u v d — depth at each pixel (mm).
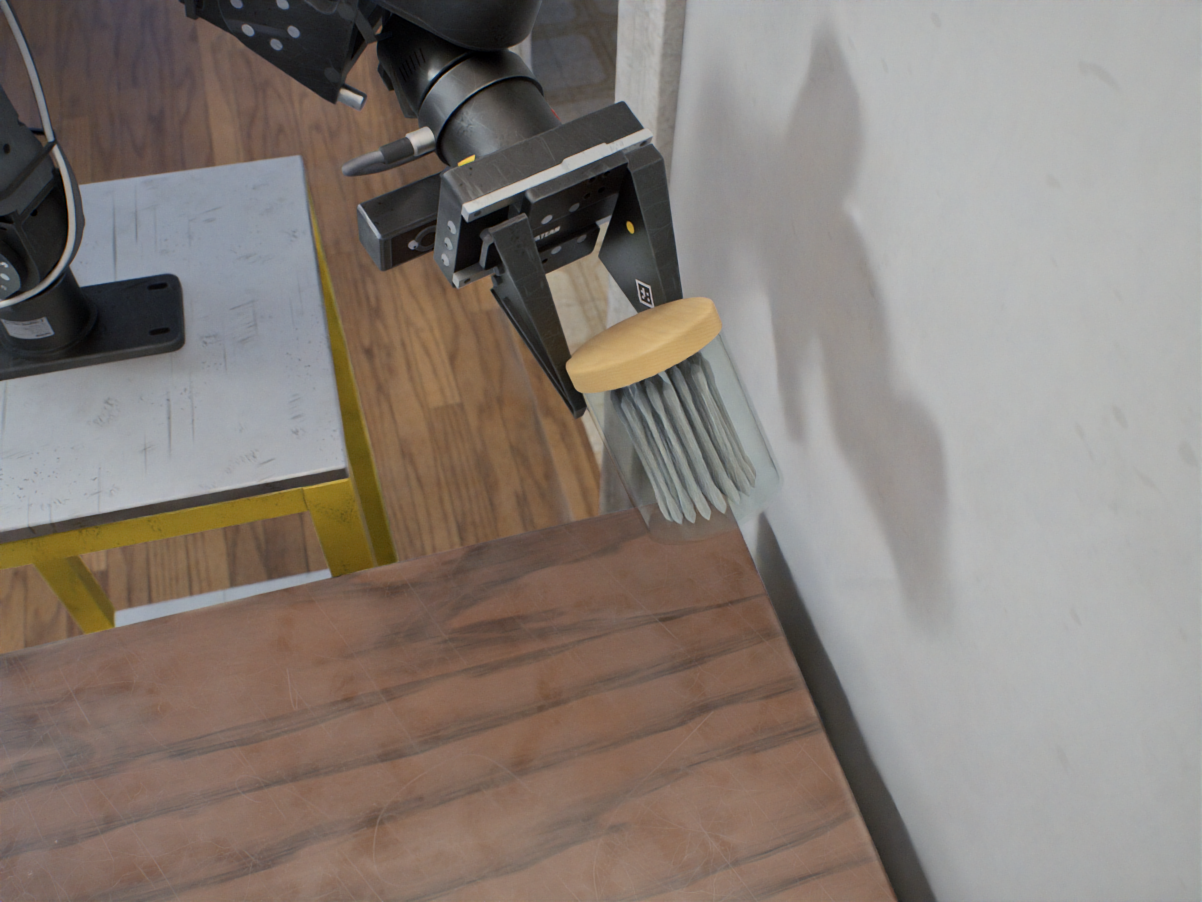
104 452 796
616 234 556
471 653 741
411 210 589
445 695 724
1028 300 456
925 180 514
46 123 724
